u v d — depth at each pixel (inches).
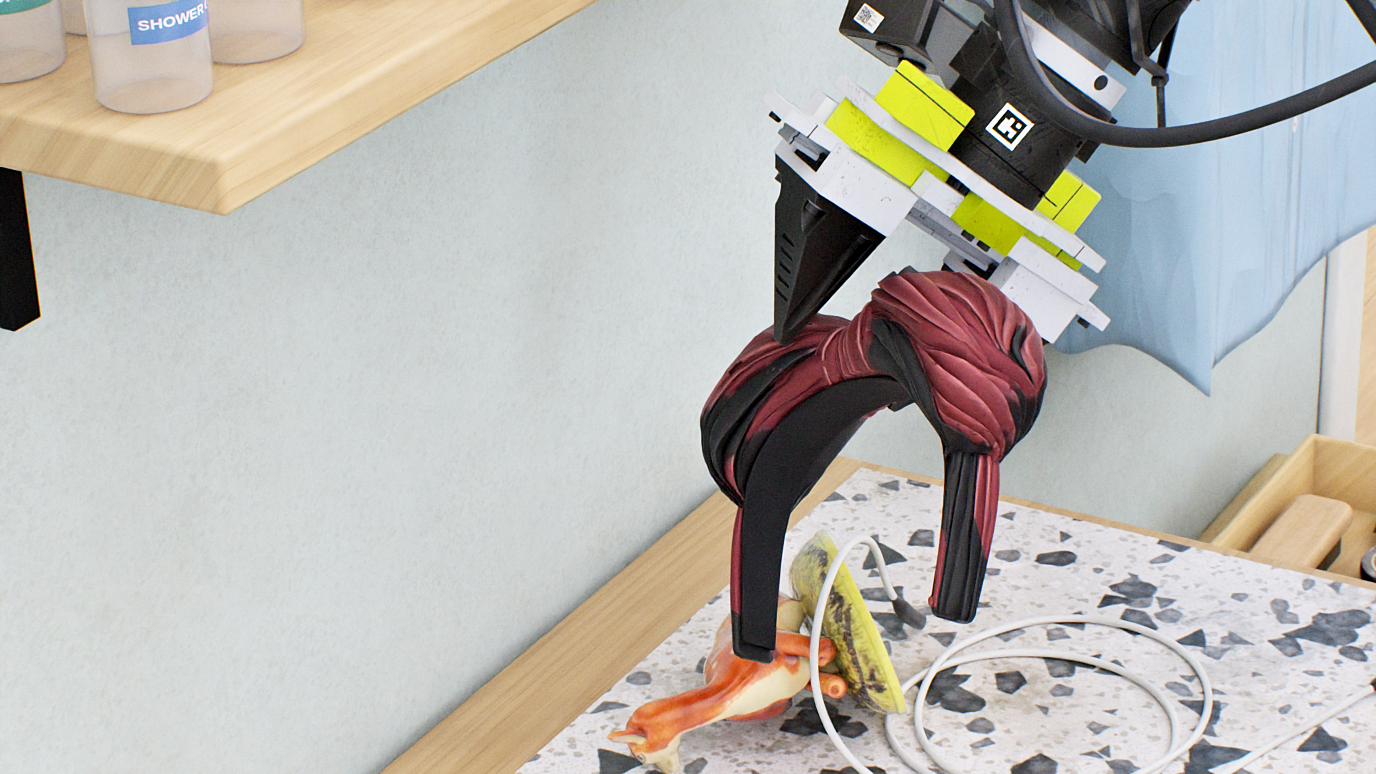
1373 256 167.06
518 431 63.56
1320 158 84.16
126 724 54.58
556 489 65.27
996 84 51.72
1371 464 96.97
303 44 45.58
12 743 52.08
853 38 54.23
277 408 56.48
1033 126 51.62
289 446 57.02
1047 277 53.52
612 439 66.81
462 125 59.68
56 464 51.63
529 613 65.34
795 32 70.09
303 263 56.28
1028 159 51.79
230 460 55.61
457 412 61.51
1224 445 99.41
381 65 44.78
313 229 56.33
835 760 60.53
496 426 62.82
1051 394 86.66
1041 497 87.52
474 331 61.45
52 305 50.76
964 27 53.72
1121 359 90.54
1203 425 97.42
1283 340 102.21
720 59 67.49
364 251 57.79
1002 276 53.34
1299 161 82.81
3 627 51.31
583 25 62.59
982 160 51.73
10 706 51.85
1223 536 92.45
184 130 42.85
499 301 62.00
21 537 51.25
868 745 60.94
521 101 61.24
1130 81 72.99
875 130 51.03
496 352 62.28
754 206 70.08
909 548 67.55
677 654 64.10
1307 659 63.12
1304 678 62.51
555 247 63.36
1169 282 74.95
